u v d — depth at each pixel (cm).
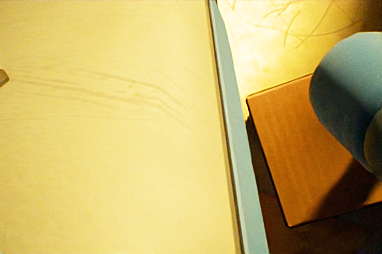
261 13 42.7
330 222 41.6
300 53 42.0
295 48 42.1
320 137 37.3
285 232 42.5
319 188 37.4
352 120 11.7
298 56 42.1
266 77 42.7
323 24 41.5
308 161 37.6
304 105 37.5
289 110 37.8
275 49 42.5
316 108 13.0
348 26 41.1
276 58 42.5
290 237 42.4
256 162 43.1
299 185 37.7
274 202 42.7
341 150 37.0
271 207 42.7
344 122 11.9
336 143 37.1
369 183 36.6
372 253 41.1
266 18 42.6
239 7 43.1
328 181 37.2
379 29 40.5
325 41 41.5
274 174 38.1
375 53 12.0
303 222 37.7
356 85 11.7
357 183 36.8
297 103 37.7
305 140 37.6
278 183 38.1
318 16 41.6
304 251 42.2
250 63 43.0
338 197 37.1
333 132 12.7
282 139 38.0
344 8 41.1
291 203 37.9
